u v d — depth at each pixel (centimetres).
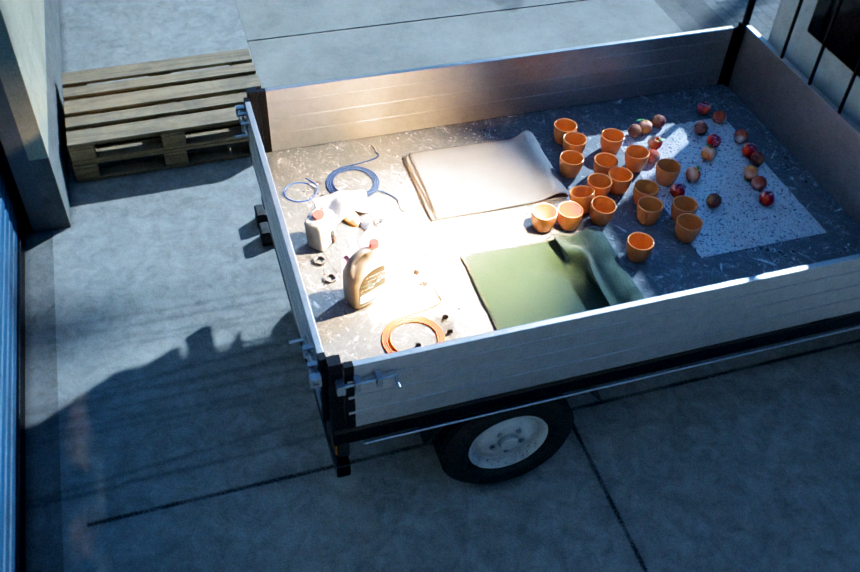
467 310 389.6
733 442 444.9
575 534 406.1
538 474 427.3
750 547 405.3
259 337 479.1
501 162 459.9
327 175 449.5
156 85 588.6
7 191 504.6
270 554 393.1
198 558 390.4
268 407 447.7
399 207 434.9
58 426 434.6
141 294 497.1
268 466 424.0
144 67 601.1
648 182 442.6
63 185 534.8
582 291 399.0
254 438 434.6
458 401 353.2
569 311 390.5
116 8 708.6
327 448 432.4
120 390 451.1
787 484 429.3
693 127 491.1
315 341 326.4
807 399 465.7
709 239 427.9
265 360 468.4
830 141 447.8
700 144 480.5
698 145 479.8
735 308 367.5
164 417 440.9
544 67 475.8
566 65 479.3
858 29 430.8
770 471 434.0
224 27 695.7
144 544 393.9
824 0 449.0
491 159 461.1
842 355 487.8
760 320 378.8
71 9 704.7
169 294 498.0
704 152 467.2
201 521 402.7
